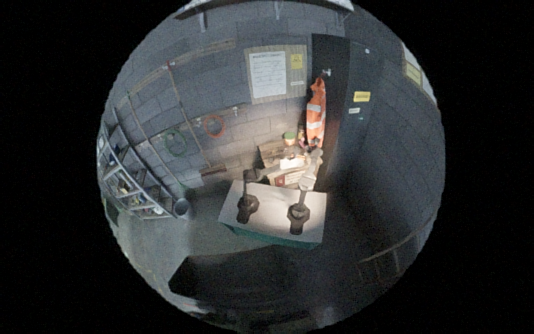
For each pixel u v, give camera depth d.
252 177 1.001
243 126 1.444
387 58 0.588
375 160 1.177
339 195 1.875
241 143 1.591
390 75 0.660
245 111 1.288
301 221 1.122
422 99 0.417
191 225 1.709
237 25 0.718
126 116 0.819
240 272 1.267
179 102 0.965
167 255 1.324
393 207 0.949
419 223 0.533
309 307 0.881
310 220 1.169
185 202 1.784
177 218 1.770
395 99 0.722
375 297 0.571
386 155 1.008
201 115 1.192
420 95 0.424
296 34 0.874
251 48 0.900
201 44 0.749
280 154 1.542
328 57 0.841
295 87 1.263
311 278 1.184
